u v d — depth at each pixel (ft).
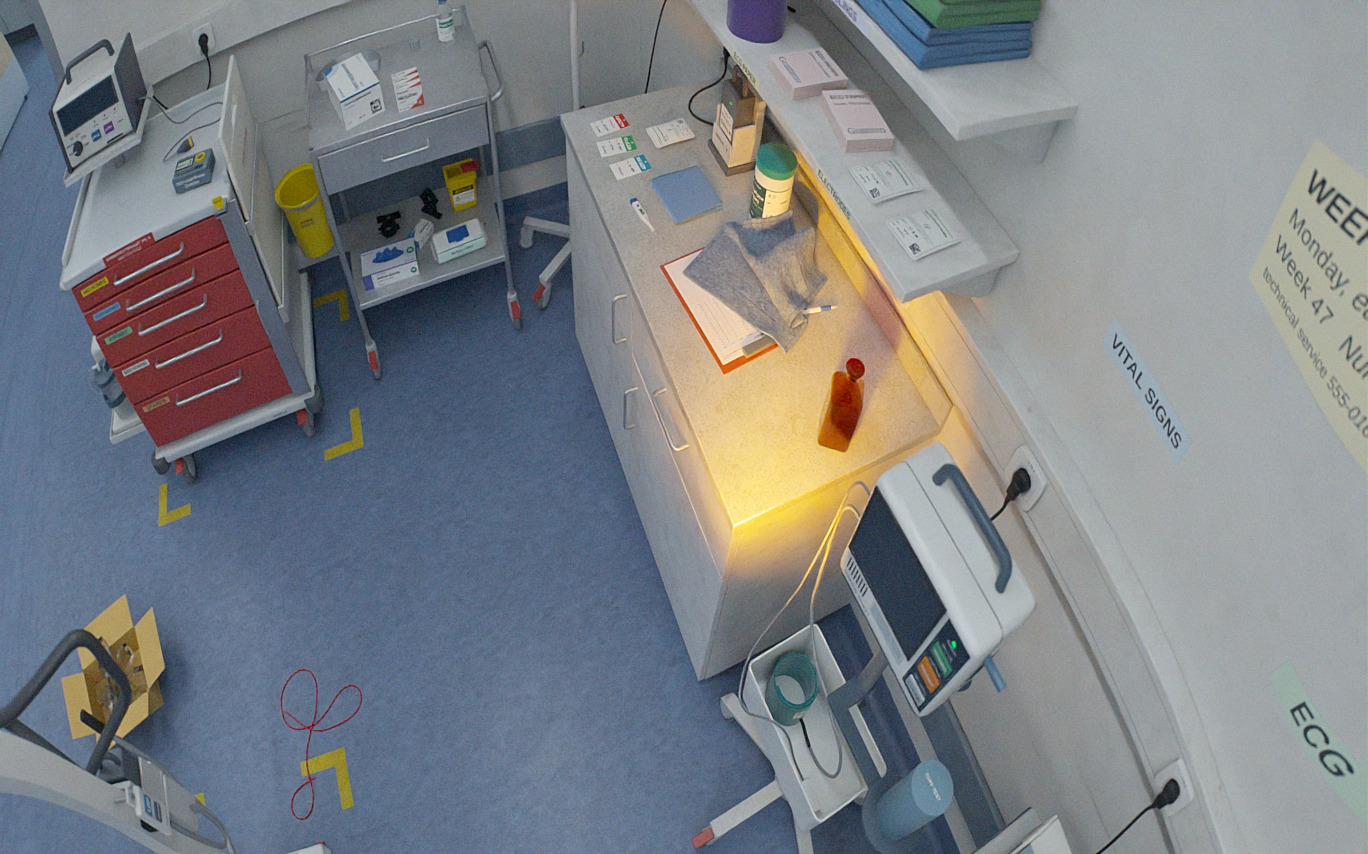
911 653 3.201
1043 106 3.079
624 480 8.092
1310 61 1.735
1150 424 3.146
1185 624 3.036
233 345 6.737
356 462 8.013
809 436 4.857
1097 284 3.336
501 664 6.917
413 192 9.129
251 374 7.088
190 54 6.359
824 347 5.280
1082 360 3.561
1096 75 2.979
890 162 4.119
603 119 6.612
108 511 7.356
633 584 7.446
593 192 6.061
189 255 5.838
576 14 7.343
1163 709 3.045
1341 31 1.639
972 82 3.106
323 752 6.291
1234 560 2.636
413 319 9.180
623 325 6.247
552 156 9.745
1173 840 2.920
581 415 8.522
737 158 6.193
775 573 5.489
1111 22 2.775
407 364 8.790
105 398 6.527
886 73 4.652
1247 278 2.332
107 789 3.226
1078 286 3.476
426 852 5.921
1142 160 2.839
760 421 4.901
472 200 8.801
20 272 9.544
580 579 7.443
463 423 8.376
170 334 6.242
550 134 9.491
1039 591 4.277
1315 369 1.972
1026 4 3.076
